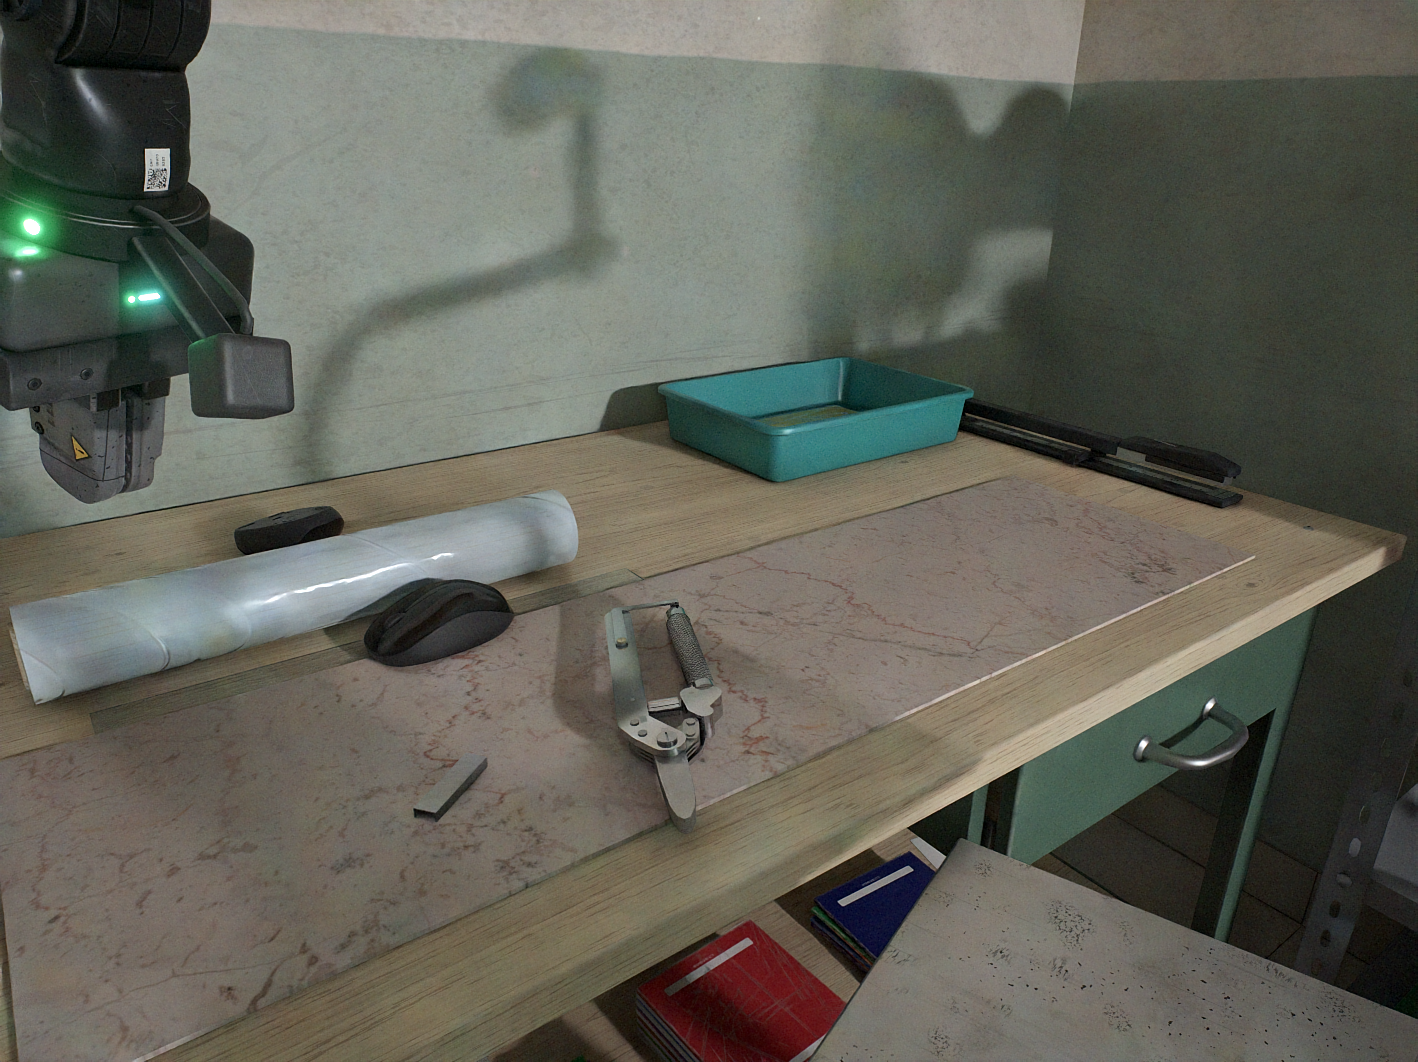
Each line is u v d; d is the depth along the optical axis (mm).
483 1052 397
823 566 792
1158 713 751
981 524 884
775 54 1150
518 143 1001
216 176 852
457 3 925
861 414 1007
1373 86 1174
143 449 394
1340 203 1228
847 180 1274
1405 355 1207
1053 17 1407
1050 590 758
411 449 1034
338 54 879
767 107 1166
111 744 549
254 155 864
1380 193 1192
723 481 989
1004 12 1347
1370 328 1231
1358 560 833
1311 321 1283
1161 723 760
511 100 983
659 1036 953
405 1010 392
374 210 938
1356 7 1171
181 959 410
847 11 1192
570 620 697
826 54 1193
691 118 1110
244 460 938
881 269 1359
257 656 649
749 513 907
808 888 1178
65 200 324
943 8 1280
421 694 603
